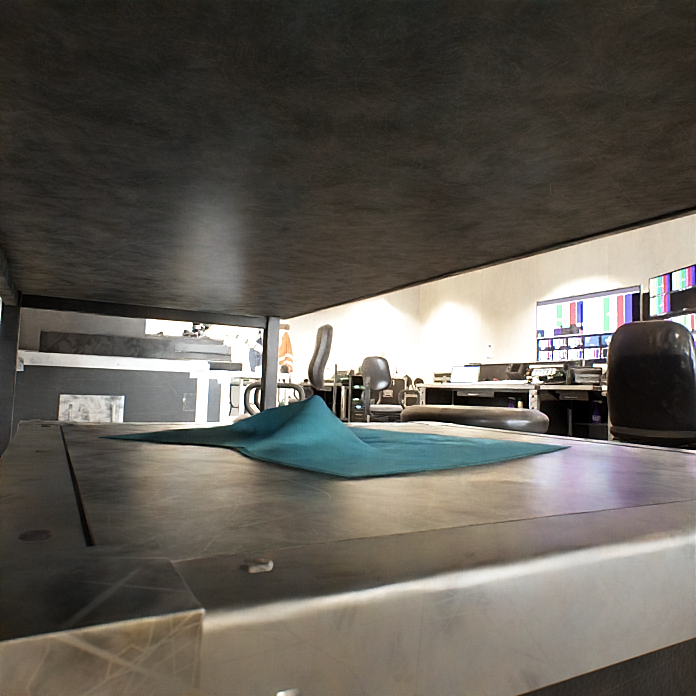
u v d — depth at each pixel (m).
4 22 0.308
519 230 0.663
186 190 0.564
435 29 0.302
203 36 0.315
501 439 0.508
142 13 0.297
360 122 0.409
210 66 0.344
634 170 0.479
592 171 0.484
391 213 0.615
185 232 0.719
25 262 0.934
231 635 0.099
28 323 1.865
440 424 0.705
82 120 0.420
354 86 0.361
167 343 1.551
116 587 0.105
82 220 0.681
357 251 0.788
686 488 0.256
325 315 9.797
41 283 1.131
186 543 0.140
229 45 0.322
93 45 0.326
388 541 0.147
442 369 10.060
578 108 0.379
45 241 0.789
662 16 0.286
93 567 0.116
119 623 0.089
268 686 0.102
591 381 4.410
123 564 0.118
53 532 0.145
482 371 6.373
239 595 0.105
